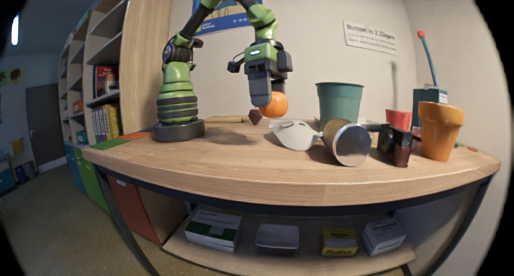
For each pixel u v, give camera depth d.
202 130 0.486
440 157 0.171
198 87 0.932
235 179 0.216
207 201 0.284
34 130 1.137
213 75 0.893
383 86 0.676
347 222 0.853
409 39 0.522
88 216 0.943
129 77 0.646
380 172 0.193
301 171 0.229
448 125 0.142
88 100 0.787
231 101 0.909
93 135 0.868
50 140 1.630
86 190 1.106
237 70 0.356
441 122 0.156
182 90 0.436
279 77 0.303
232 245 0.711
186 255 0.674
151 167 0.253
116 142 0.424
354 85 0.349
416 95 0.379
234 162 0.274
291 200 0.205
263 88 0.258
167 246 0.713
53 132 1.714
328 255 0.632
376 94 0.701
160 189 0.310
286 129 0.367
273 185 0.205
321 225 0.880
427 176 0.144
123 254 0.714
